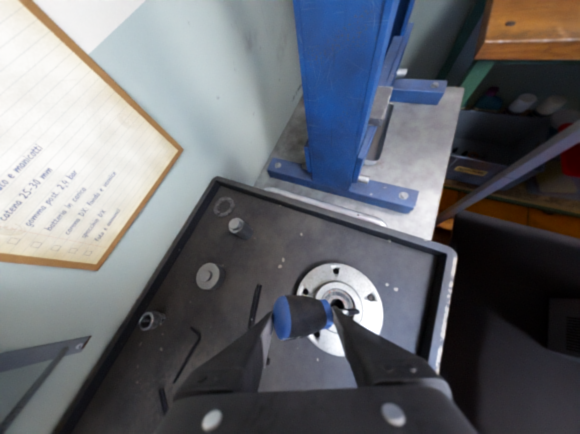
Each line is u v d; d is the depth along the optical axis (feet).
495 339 2.453
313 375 0.852
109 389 1.022
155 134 0.909
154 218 1.079
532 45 1.478
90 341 0.981
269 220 1.199
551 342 2.307
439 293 0.818
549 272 2.589
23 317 0.732
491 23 1.612
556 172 2.907
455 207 2.989
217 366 0.300
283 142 2.056
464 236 2.966
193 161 1.194
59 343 0.855
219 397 0.222
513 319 2.488
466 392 2.332
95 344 1.009
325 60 0.734
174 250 1.210
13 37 0.522
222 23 1.080
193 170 1.215
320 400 0.202
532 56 1.526
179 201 1.194
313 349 0.888
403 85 1.821
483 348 2.445
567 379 2.204
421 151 1.660
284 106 2.001
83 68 0.647
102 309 0.983
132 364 1.045
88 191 0.755
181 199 1.203
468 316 2.594
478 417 2.237
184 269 1.198
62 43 0.595
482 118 3.090
